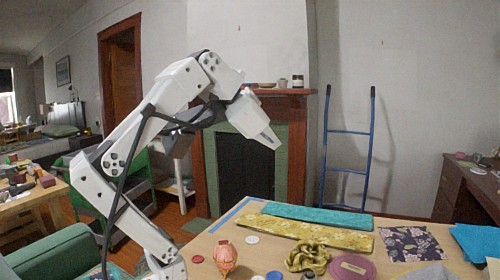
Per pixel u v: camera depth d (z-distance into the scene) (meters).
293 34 1.465
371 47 1.513
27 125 5.083
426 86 1.384
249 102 0.263
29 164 1.183
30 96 5.536
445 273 0.271
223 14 1.658
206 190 2.099
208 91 0.265
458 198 0.988
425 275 0.295
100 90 3.151
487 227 0.346
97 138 3.268
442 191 1.244
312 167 1.797
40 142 2.938
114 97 3.271
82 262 0.861
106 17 2.813
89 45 3.148
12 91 4.731
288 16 1.446
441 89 1.332
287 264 0.374
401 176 1.612
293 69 1.526
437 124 1.400
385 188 1.692
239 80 0.257
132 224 0.201
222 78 0.243
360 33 1.523
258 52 1.610
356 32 1.535
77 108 3.527
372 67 1.548
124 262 1.493
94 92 3.287
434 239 0.380
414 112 1.471
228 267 0.353
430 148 1.460
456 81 1.261
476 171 0.909
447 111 1.342
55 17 3.241
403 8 1.317
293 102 1.516
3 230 1.347
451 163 1.126
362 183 1.777
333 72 1.696
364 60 1.563
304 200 1.706
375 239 0.422
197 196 2.141
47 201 1.027
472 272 0.268
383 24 1.423
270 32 1.533
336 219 0.499
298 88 1.347
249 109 0.263
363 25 1.496
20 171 1.228
